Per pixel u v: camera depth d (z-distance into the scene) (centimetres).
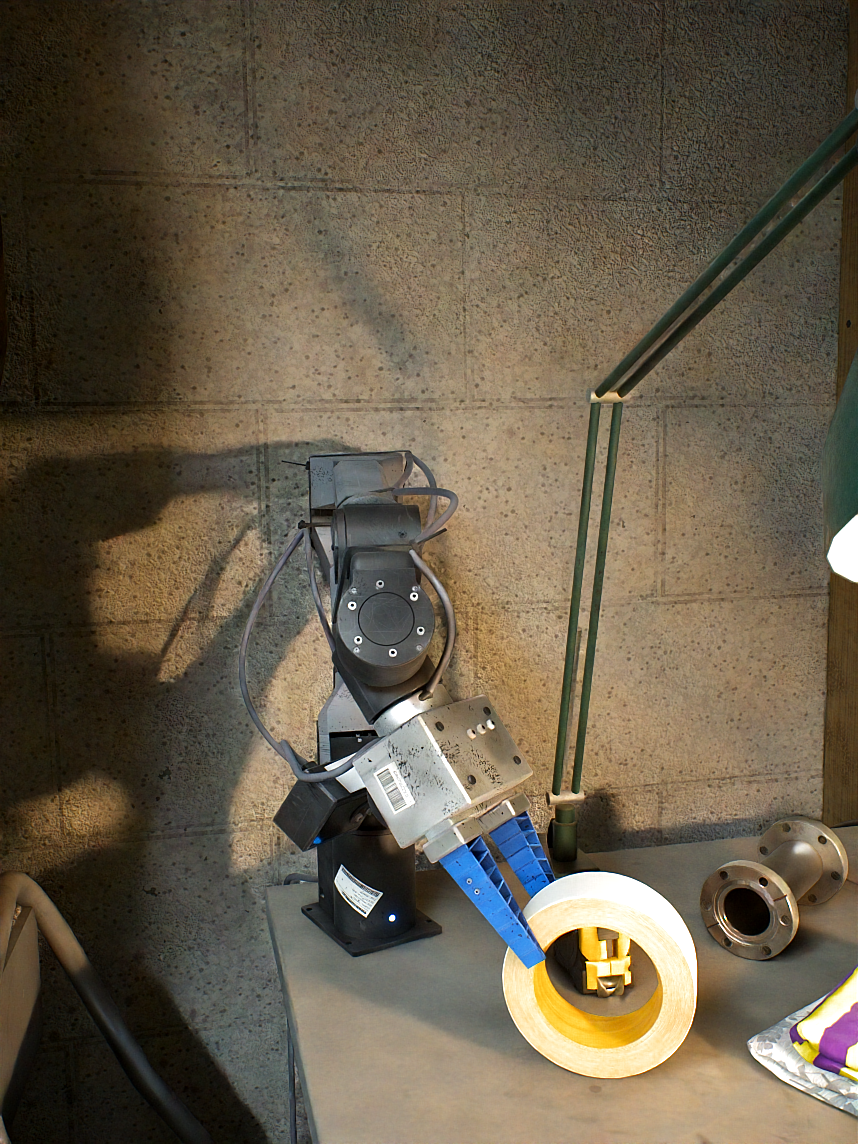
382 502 78.1
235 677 107.4
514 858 71.5
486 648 112.6
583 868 96.8
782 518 118.3
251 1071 112.8
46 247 98.8
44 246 98.8
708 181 111.7
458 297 107.6
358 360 106.2
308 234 103.7
